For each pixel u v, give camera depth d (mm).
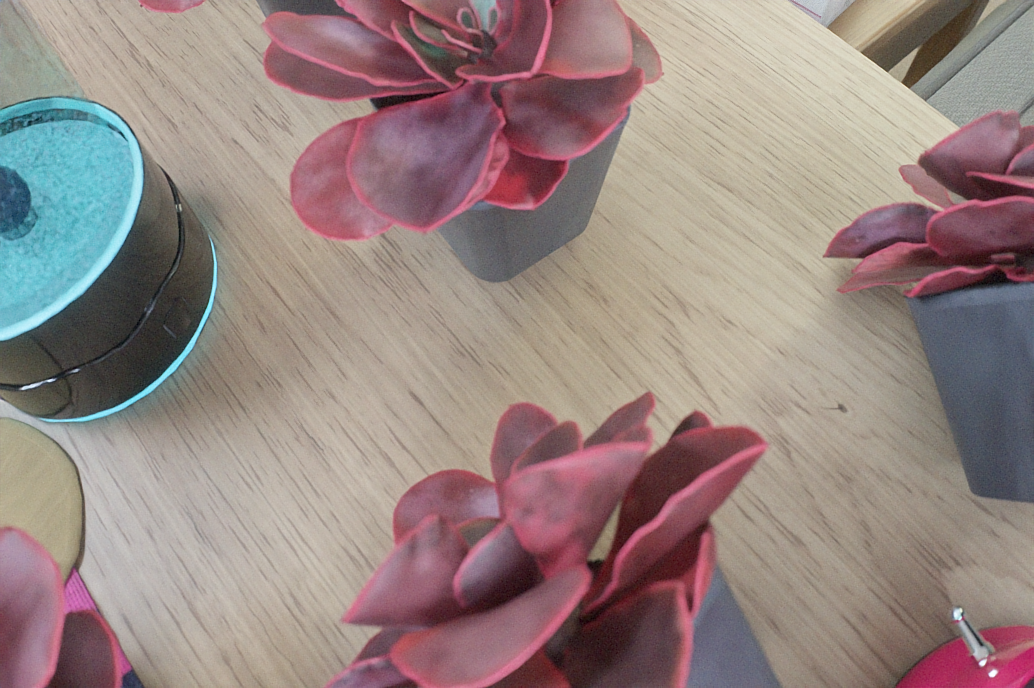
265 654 253
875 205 324
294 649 253
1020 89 520
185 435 288
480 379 295
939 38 861
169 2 285
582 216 304
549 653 192
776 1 379
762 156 336
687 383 292
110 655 169
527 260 306
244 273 318
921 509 267
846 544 263
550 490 169
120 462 283
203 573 265
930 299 244
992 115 227
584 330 302
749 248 316
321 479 279
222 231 327
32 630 163
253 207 332
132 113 359
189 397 294
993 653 213
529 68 214
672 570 188
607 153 269
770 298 306
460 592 181
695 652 176
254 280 316
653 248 317
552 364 296
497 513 238
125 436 288
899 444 278
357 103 355
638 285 310
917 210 245
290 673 250
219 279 317
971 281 231
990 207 209
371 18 241
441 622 186
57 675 175
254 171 340
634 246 318
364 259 319
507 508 218
